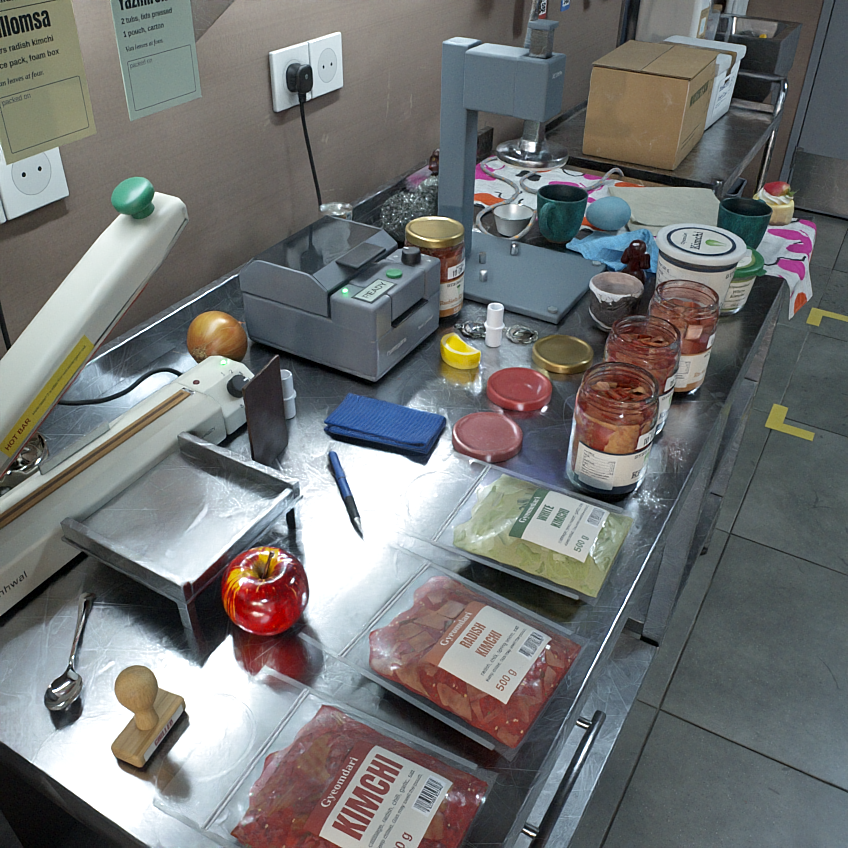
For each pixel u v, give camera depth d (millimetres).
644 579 835
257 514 805
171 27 680
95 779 621
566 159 1166
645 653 1549
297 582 710
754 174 3893
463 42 1137
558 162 1151
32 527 759
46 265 946
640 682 1497
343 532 843
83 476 816
